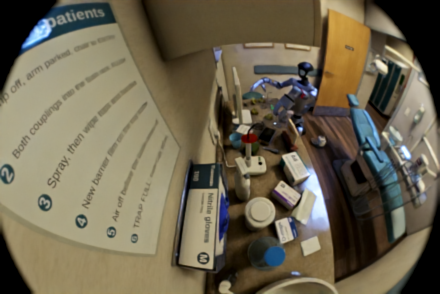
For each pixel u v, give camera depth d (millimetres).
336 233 946
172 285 168
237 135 781
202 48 184
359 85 1296
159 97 201
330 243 364
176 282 184
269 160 702
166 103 225
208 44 177
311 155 1641
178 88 275
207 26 147
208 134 554
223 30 153
